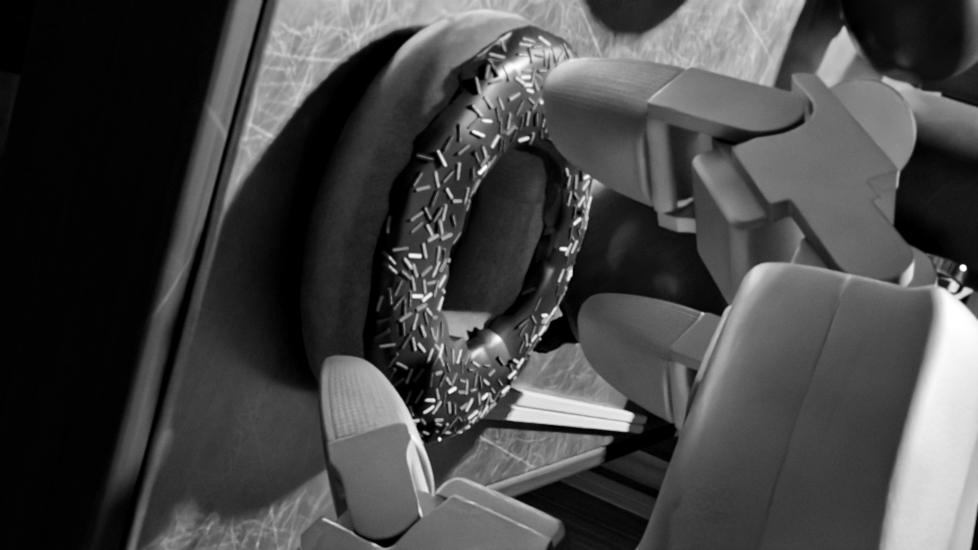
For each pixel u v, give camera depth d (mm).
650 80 230
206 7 227
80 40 237
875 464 158
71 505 252
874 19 598
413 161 256
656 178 233
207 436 272
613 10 381
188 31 229
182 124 232
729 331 177
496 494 203
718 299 368
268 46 239
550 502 2827
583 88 236
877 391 164
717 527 159
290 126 255
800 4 571
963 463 171
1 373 254
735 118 216
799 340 171
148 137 235
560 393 478
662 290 365
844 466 158
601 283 371
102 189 240
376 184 257
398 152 257
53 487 253
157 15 231
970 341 177
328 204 261
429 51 265
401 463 208
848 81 651
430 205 261
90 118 239
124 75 235
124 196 238
